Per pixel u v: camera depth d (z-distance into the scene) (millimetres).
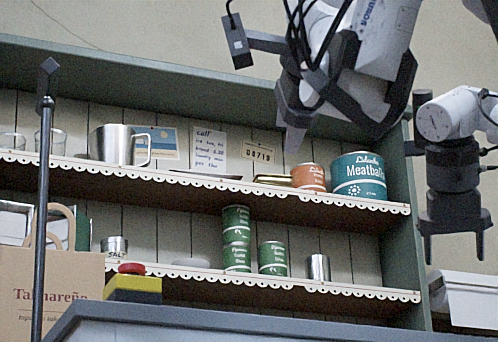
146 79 2921
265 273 2848
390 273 3106
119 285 1543
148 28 3222
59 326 1531
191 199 2913
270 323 1572
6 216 2638
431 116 1767
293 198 2936
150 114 3072
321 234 3126
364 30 1397
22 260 2327
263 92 3009
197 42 3269
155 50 3199
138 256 2876
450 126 1752
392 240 3120
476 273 3313
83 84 2930
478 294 3101
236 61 1651
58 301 2314
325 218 3067
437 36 3661
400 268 3058
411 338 1658
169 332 1515
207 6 3340
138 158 2998
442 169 1805
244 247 2884
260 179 2958
